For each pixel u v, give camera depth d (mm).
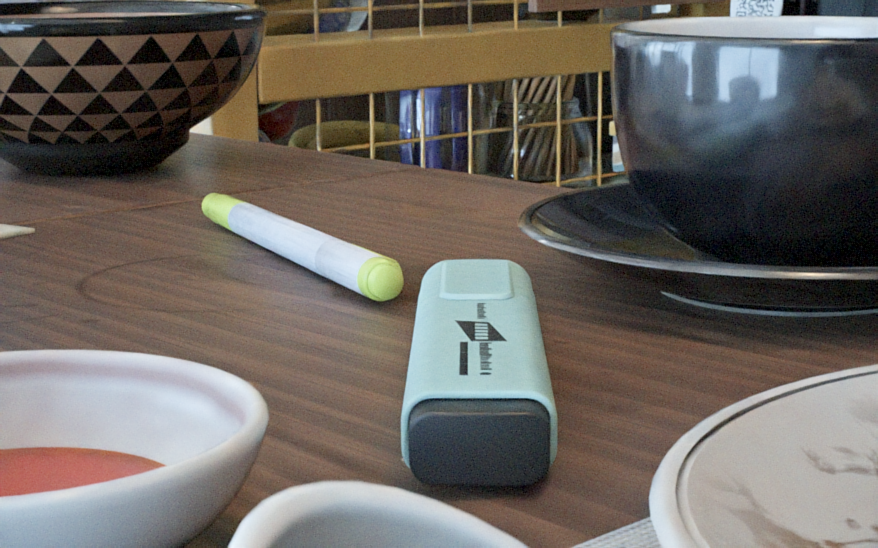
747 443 253
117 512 217
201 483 227
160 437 274
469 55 1266
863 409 275
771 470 251
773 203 395
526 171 1524
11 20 584
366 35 1238
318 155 699
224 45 620
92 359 283
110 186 620
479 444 276
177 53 604
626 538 258
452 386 285
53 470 268
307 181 629
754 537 227
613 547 254
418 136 1498
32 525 212
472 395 282
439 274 377
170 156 700
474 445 276
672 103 400
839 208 394
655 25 456
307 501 163
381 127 1740
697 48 391
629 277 399
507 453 277
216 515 238
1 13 702
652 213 428
